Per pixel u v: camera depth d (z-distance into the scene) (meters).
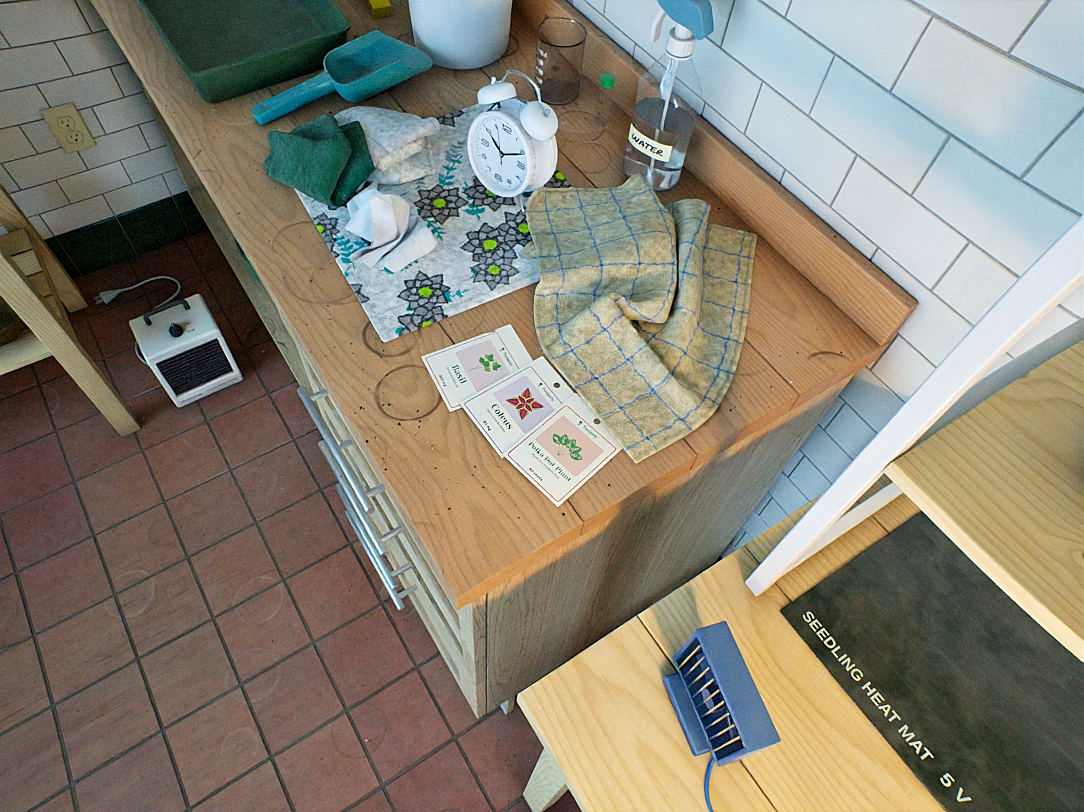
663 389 0.830
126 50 1.150
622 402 0.827
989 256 0.743
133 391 1.878
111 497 1.722
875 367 0.934
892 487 0.786
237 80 1.074
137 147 1.888
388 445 0.793
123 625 1.567
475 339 0.872
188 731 1.462
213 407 1.860
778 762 0.657
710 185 1.015
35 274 1.691
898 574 0.751
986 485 0.484
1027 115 0.662
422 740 1.464
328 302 0.897
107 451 1.785
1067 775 0.664
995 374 0.550
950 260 0.779
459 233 0.959
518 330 0.883
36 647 1.543
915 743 0.667
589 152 1.058
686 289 0.872
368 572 1.643
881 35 0.737
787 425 0.950
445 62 1.143
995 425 0.509
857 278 0.868
